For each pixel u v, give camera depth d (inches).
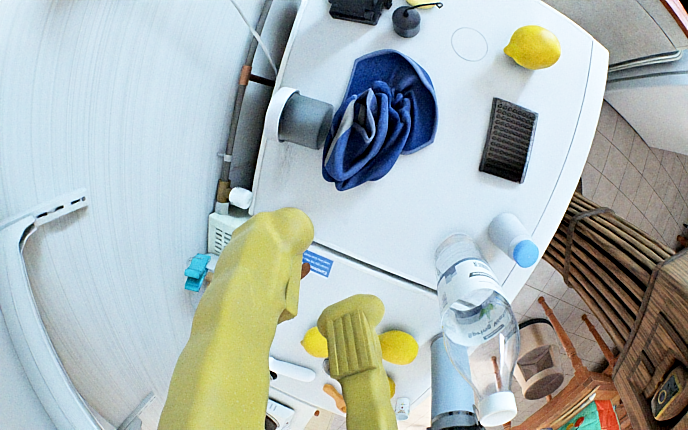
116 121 8.29
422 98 13.36
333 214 17.88
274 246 3.03
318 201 17.84
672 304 4.70
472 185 14.51
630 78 15.85
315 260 19.65
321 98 15.16
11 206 3.74
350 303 4.67
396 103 13.09
